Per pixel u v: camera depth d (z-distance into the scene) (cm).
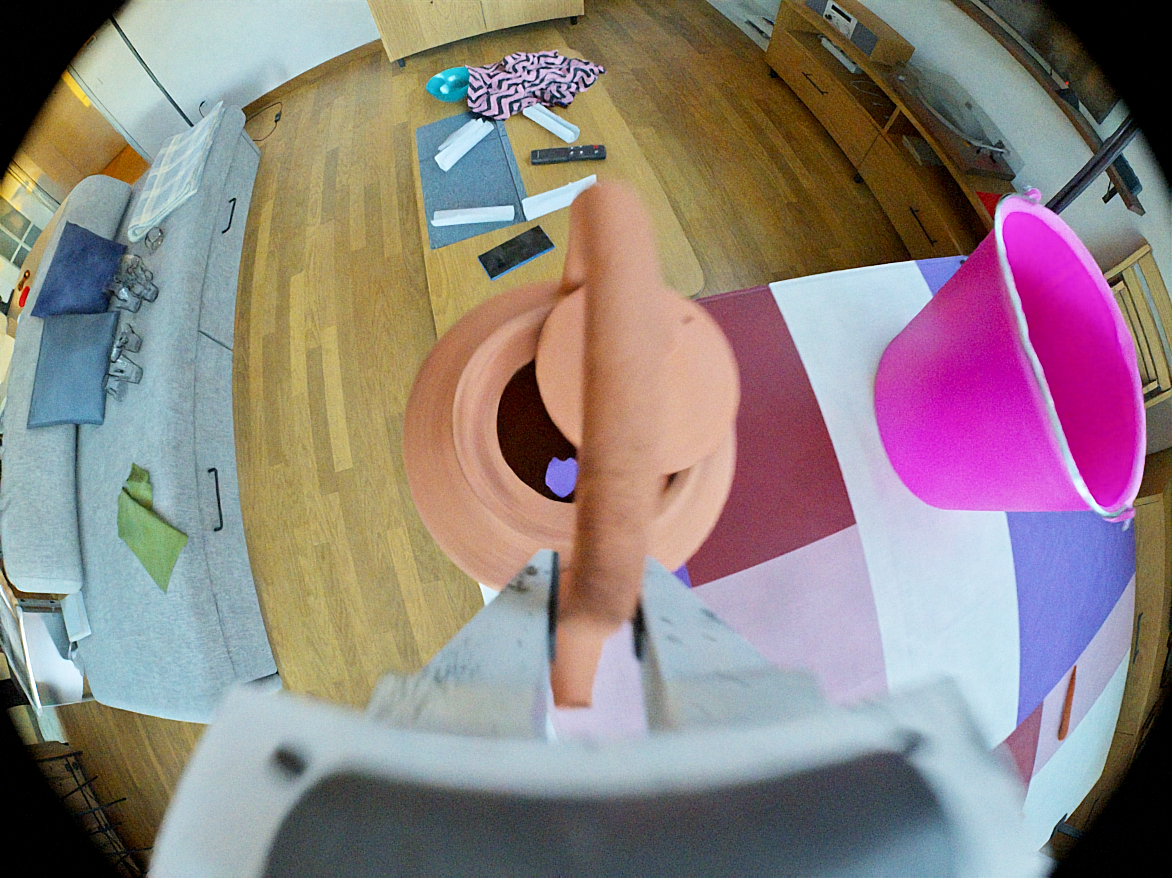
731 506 48.3
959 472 35.3
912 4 79.5
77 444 87.2
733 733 5.3
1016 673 41.0
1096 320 26.0
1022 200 24.5
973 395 29.6
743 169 144.9
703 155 146.3
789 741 5.1
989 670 41.8
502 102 98.9
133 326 94.2
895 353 45.1
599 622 10.0
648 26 168.7
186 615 77.9
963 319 29.9
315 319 137.0
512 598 10.6
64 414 73.7
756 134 149.2
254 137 164.4
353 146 154.5
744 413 50.3
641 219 9.9
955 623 44.0
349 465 126.7
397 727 5.3
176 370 93.9
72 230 70.0
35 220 90.1
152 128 128.3
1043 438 22.0
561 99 98.9
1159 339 42.5
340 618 117.8
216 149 111.4
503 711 6.8
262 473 127.0
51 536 64.1
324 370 133.1
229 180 127.7
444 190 96.1
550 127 97.1
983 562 45.3
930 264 54.2
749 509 48.2
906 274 53.8
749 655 8.5
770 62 148.5
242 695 5.1
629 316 8.6
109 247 91.1
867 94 118.0
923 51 94.4
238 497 119.5
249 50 127.5
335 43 155.9
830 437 49.5
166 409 88.9
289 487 125.9
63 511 72.1
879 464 48.6
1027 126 69.0
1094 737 32.4
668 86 155.8
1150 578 38.2
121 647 73.7
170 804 95.1
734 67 160.0
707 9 174.9
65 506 73.6
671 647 8.9
